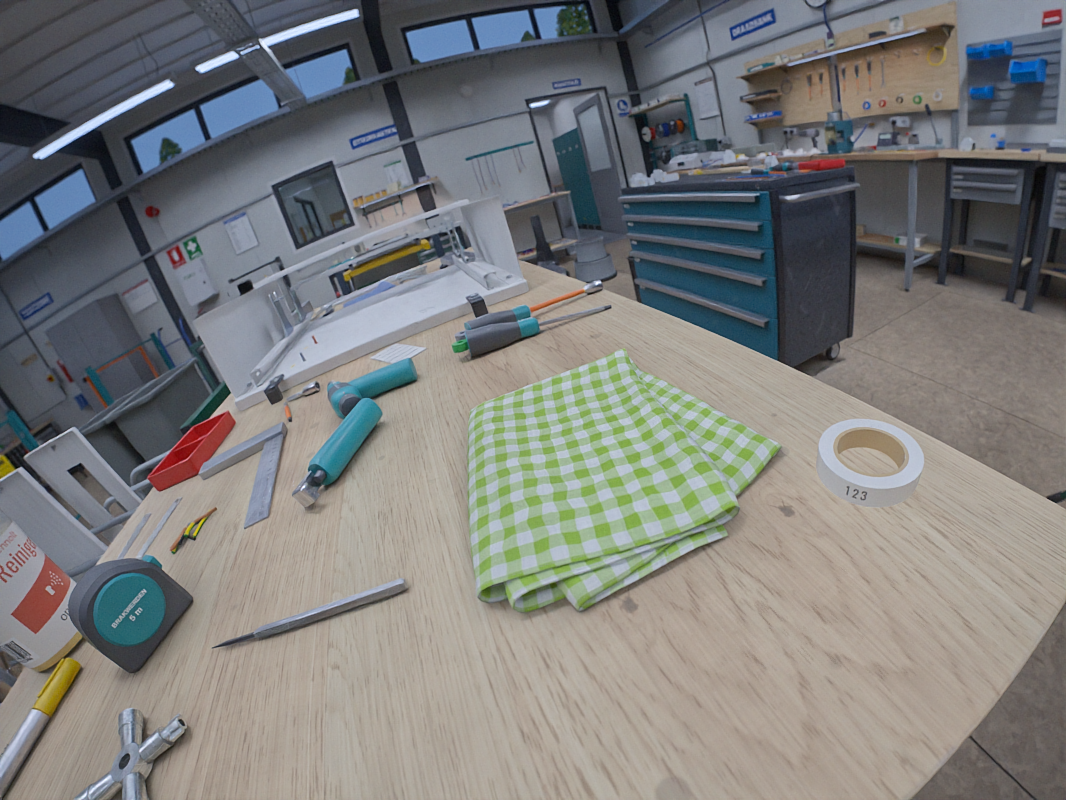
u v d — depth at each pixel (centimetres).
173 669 18.4
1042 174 144.5
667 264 202.5
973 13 137.8
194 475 43.6
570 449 27.0
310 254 432.0
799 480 21.4
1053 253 154.2
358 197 416.0
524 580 18.9
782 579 16.7
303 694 16.5
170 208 345.8
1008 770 41.5
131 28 183.8
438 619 19.7
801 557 17.3
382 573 23.4
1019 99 140.6
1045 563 11.6
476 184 468.5
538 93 443.3
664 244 197.0
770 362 32.8
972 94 155.9
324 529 28.4
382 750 13.8
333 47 345.1
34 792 10.7
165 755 13.4
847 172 131.3
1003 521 14.1
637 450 25.2
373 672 17.4
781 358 155.0
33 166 252.8
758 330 158.1
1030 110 138.1
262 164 370.1
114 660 17.0
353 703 15.9
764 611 15.7
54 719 14.9
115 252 335.0
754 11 271.6
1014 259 163.0
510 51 398.1
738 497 21.8
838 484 19.2
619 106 480.6
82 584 17.3
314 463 32.1
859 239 271.0
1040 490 84.0
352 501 30.8
